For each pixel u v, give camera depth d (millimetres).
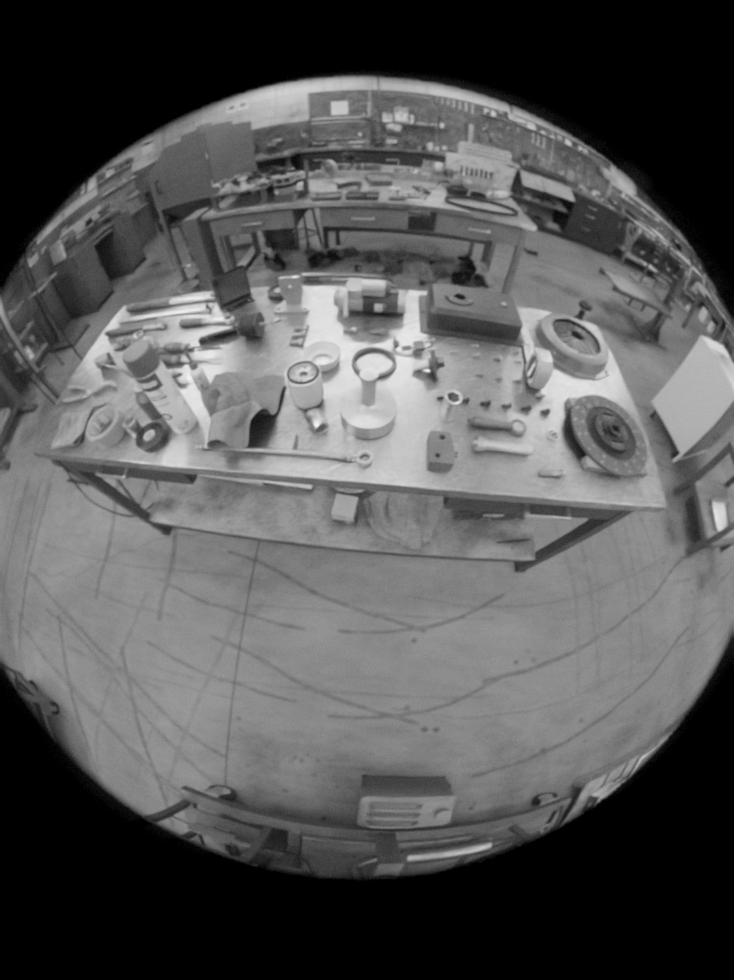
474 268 1945
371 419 658
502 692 1133
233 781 946
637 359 2090
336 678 1188
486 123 2187
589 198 2457
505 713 1088
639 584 1296
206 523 1286
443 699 1136
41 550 1393
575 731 998
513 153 2583
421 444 680
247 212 1454
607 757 871
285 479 666
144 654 1195
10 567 1315
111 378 810
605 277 2794
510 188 2926
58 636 1173
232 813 721
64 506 1530
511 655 1204
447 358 800
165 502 1329
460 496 654
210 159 1358
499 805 858
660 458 1643
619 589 1296
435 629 1273
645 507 612
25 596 1245
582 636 1212
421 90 1783
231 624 1283
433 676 1183
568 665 1158
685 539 1380
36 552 1384
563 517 707
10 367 1714
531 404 733
